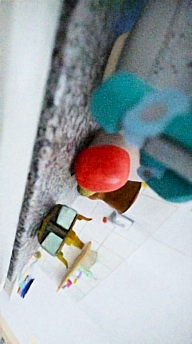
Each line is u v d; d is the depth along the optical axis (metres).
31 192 0.090
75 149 0.126
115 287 0.982
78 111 0.087
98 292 1.110
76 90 0.070
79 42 0.052
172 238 0.669
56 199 0.157
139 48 0.063
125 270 0.896
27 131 0.051
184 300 0.683
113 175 0.109
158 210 0.682
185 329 0.704
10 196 0.065
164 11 0.051
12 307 1.226
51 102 0.062
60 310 1.269
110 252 0.940
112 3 0.060
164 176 0.058
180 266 0.668
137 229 0.778
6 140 0.051
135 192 0.272
